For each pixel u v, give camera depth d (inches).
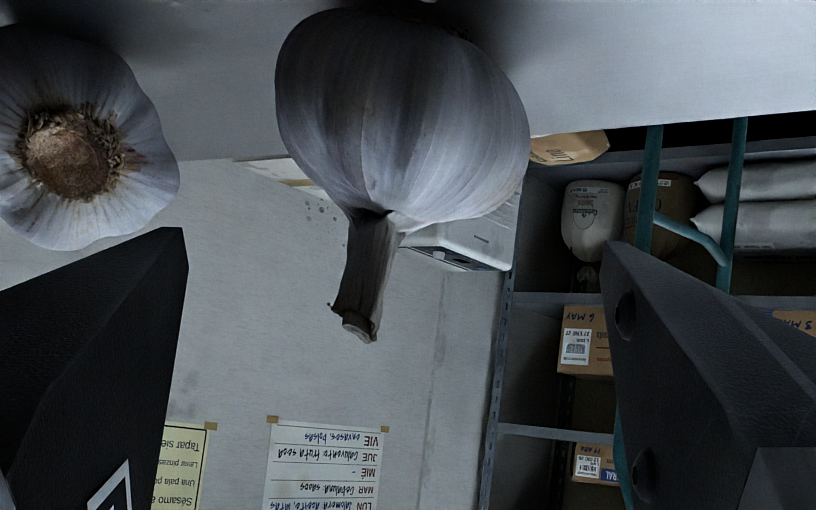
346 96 7.95
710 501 3.41
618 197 122.21
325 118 8.10
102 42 10.45
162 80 11.40
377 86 7.92
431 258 99.61
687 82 9.54
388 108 7.94
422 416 111.45
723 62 8.99
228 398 87.14
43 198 9.93
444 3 8.43
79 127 9.74
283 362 92.40
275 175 85.54
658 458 4.09
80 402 3.35
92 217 10.26
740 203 108.18
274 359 91.41
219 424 86.52
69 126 9.70
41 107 9.61
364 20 8.22
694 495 3.59
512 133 8.58
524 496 132.39
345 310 8.70
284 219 91.12
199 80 11.22
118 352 3.78
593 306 115.94
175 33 9.91
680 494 3.77
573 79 9.78
